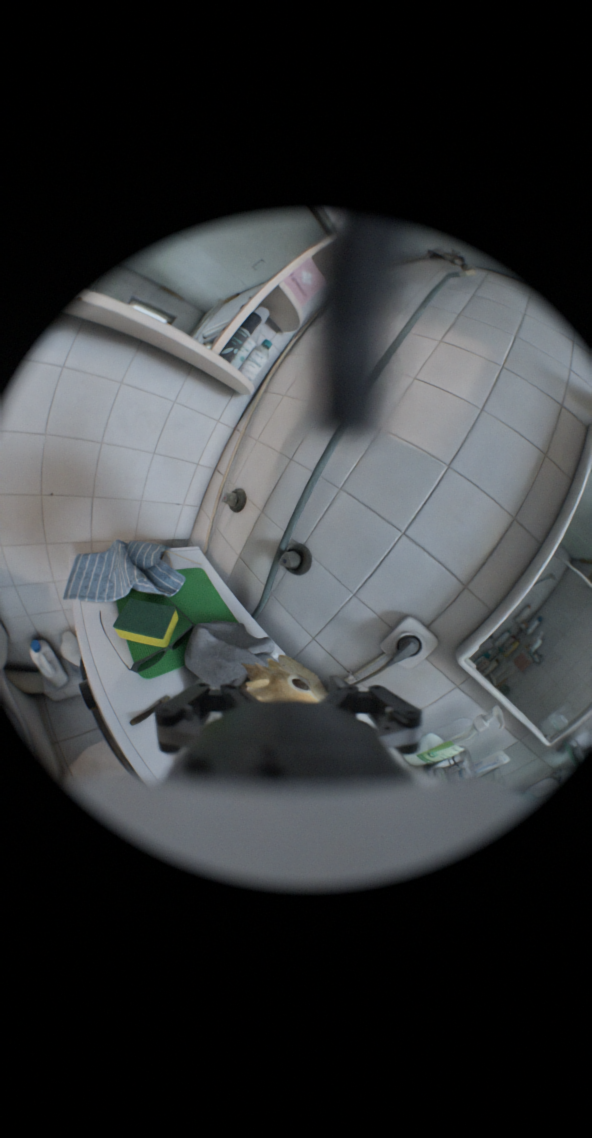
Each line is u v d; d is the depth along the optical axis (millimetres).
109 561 300
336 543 390
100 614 204
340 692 102
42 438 129
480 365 198
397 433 313
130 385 234
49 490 198
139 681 191
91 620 196
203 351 215
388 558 340
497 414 208
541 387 135
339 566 389
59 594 311
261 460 481
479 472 246
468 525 265
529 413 169
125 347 161
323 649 415
